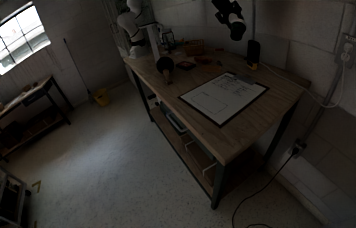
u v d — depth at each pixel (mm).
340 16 232
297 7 360
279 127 683
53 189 1220
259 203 837
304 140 578
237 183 849
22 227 797
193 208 937
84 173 1348
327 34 311
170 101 537
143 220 923
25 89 1883
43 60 1857
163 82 670
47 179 1336
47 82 1891
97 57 2363
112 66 2602
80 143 1738
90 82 2540
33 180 1342
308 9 326
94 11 1892
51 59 1931
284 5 402
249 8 559
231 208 871
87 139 1772
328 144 465
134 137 1633
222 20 530
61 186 1244
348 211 359
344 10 208
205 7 811
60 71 2125
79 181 1275
